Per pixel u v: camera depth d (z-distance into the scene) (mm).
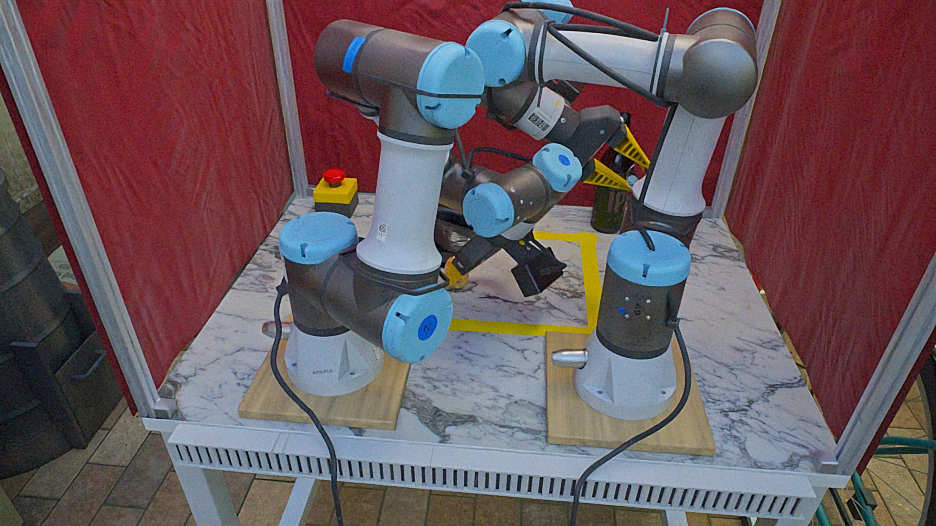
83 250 629
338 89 625
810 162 865
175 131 803
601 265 1059
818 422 766
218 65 914
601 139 811
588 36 608
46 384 1531
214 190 931
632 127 1147
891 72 687
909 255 625
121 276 710
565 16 704
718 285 1013
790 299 901
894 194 661
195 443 731
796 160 908
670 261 661
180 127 817
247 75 1006
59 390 1552
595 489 711
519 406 784
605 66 570
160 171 776
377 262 614
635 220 731
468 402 788
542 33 606
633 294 671
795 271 888
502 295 983
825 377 781
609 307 705
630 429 733
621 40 599
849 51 774
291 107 1158
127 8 688
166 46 775
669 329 704
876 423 650
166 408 749
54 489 1560
